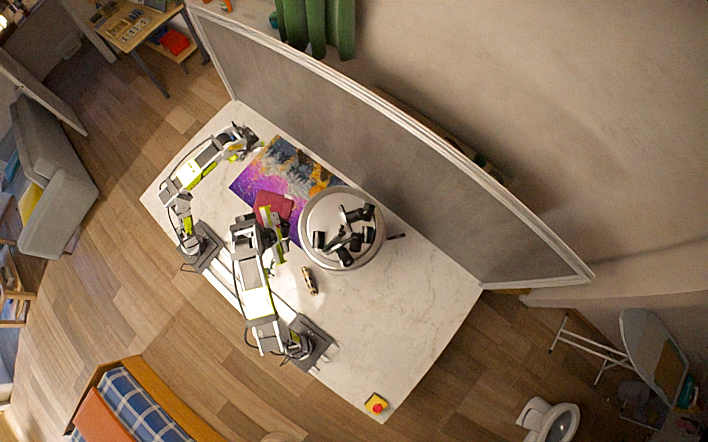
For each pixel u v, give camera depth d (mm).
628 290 829
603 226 967
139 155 2108
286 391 1624
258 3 1425
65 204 1546
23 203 1412
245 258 651
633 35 376
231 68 1074
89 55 2611
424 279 1131
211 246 1116
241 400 1595
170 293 1792
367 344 1060
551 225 1277
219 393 1603
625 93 516
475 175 582
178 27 2219
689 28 218
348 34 974
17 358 1497
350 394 1000
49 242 1520
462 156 594
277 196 1212
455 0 714
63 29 2390
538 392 1562
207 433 1412
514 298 1780
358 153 968
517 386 1591
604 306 1011
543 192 1151
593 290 1076
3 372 1345
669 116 424
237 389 1617
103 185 2033
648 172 607
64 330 1652
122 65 2472
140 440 1075
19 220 1936
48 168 1360
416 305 1102
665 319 890
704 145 352
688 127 380
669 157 497
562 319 1716
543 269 678
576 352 1629
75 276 1796
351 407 1594
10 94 1463
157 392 1426
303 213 802
